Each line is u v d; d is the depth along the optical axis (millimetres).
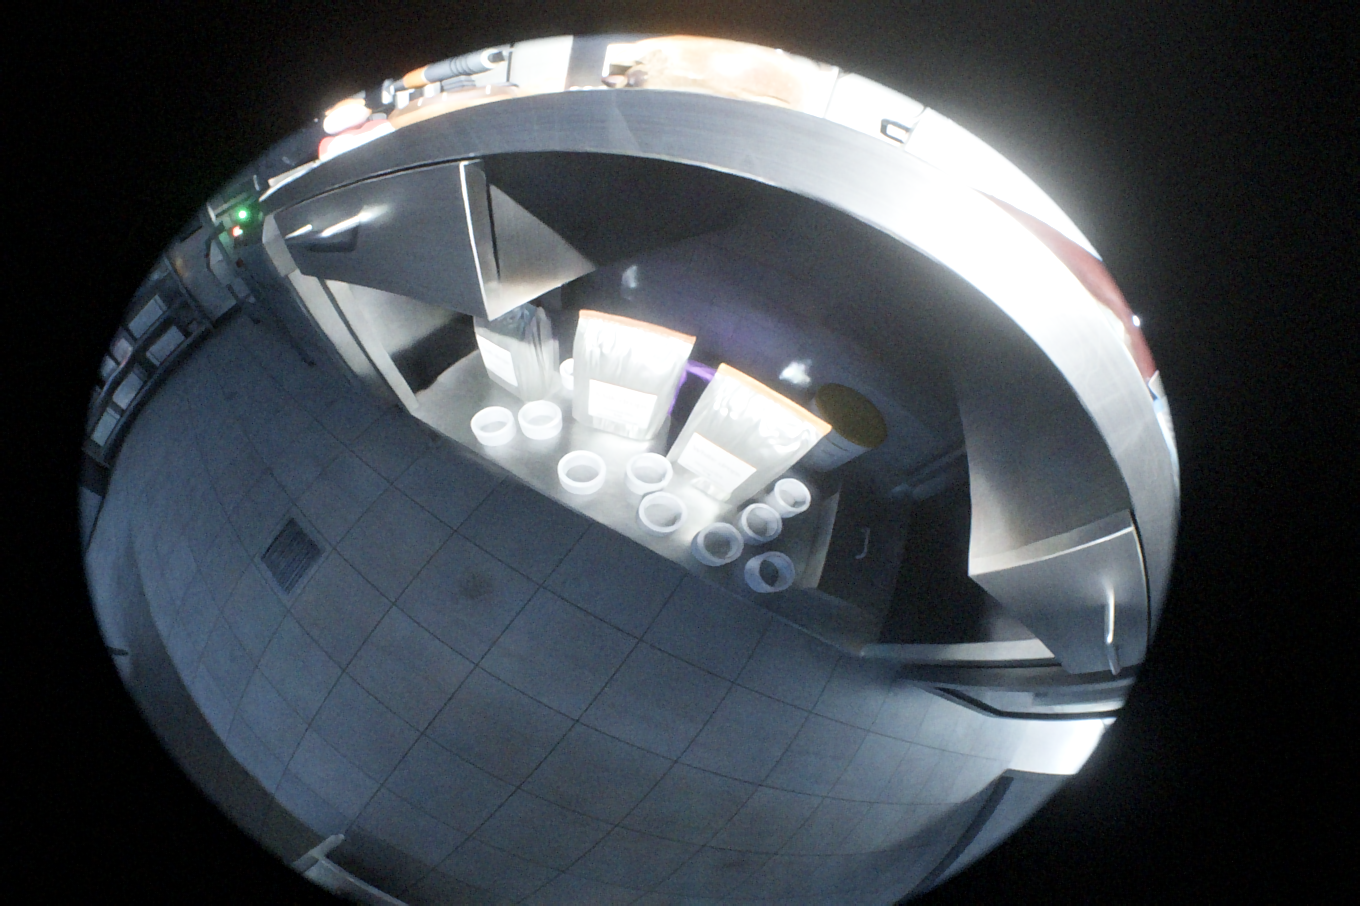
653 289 841
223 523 688
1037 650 215
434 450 931
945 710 713
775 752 657
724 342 905
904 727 689
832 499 730
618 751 637
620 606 808
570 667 726
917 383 644
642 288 854
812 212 421
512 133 66
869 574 603
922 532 826
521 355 632
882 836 449
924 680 489
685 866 448
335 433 911
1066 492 112
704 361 958
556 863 429
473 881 332
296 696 533
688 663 761
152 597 433
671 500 688
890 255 413
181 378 923
